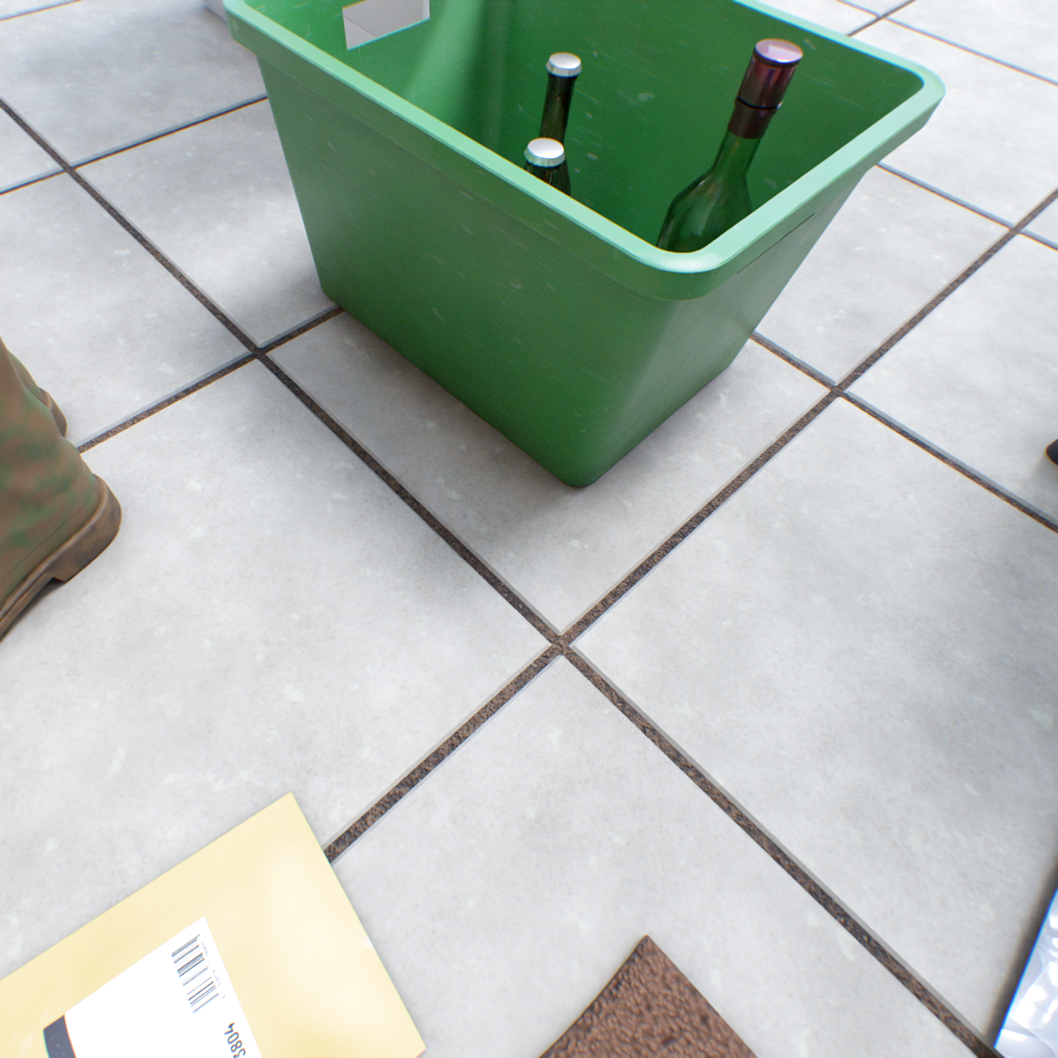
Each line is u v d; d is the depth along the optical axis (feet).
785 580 1.954
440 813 1.581
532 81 2.442
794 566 1.981
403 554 1.948
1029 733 1.743
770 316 2.567
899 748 1.708
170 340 2.367
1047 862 1.582
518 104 2.536
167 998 1.322
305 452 2.129
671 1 1.981
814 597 1.929
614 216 2.502
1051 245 2.888
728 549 2.003
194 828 1.541
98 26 3.566
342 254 2.206
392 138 1.550
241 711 1.688
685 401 2.270
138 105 3.178
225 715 1.681
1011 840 1.604
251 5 1.801
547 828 1.573
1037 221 2.963
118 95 3.216
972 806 1.641
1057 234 2.916
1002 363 2.478
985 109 3.470
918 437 2.278
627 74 2.184
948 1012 1.427
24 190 2.791
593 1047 1.336
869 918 1.503
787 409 2.314
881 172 3.130
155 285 2.517
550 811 1.594
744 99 1.619
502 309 1.747
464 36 2.346
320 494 2.047
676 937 1.467
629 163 2.345
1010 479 2.189
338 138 1.799
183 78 3.327
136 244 2.639
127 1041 1.287
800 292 2.650
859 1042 1.385
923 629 1.889
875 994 1.429
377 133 1.661
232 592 1.861
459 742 1.680
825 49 1.784
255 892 1.437
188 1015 1.310
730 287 1.614
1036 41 3.903
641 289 1.295
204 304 2.486
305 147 1.951
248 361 2.342
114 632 1.784
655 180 2.311
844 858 1.566
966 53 3.796
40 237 2.636
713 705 1.747
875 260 2.778
